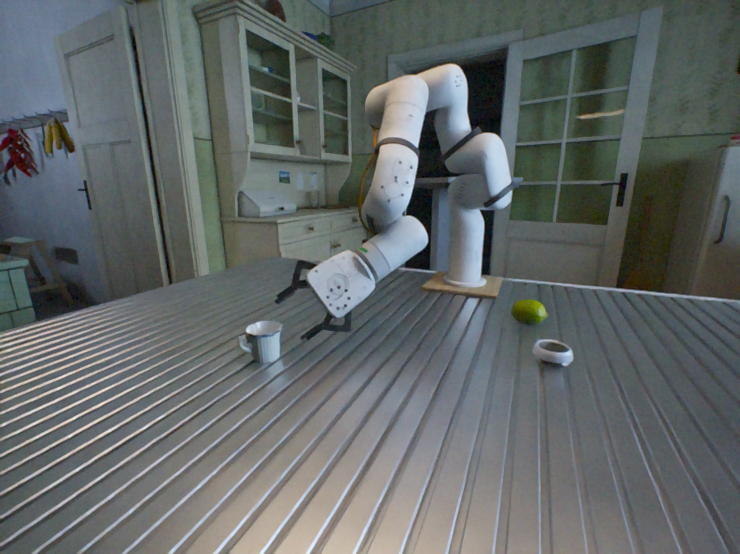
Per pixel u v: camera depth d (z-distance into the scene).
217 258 2.389
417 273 1.196
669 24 2.229
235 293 0.994
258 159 2.599
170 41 1.939
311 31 3.031
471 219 0.965
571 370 0.566
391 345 0.661
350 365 0.589
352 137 3.412
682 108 2.287
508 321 0.770
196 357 0.630
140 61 2.024
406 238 0.646
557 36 2.394
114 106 2.222
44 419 0.462
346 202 3.602
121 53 2.050
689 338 0.677
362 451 0.399
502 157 0.857
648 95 2.160
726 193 1.844
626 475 0.362
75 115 2.452
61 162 2.980
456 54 2.830
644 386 0.535
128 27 2.014
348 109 3.102
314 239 2.516
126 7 1.994
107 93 2.229
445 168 5.188
